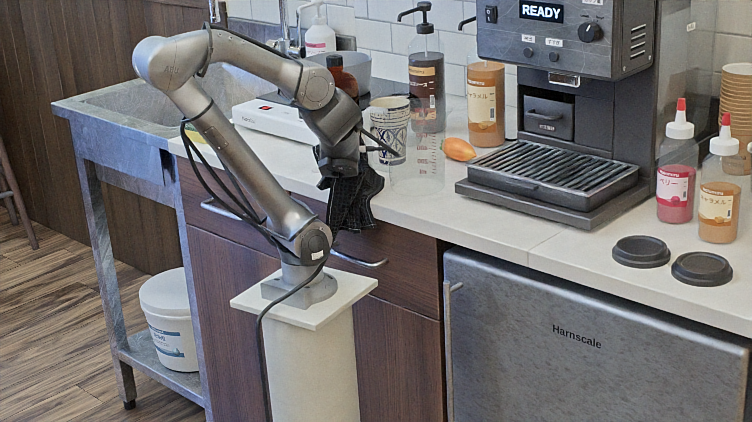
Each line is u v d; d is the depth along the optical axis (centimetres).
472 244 168.4
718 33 190.3
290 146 213.2
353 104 155.1
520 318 167.0
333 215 182.8
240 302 162.1
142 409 288.5
